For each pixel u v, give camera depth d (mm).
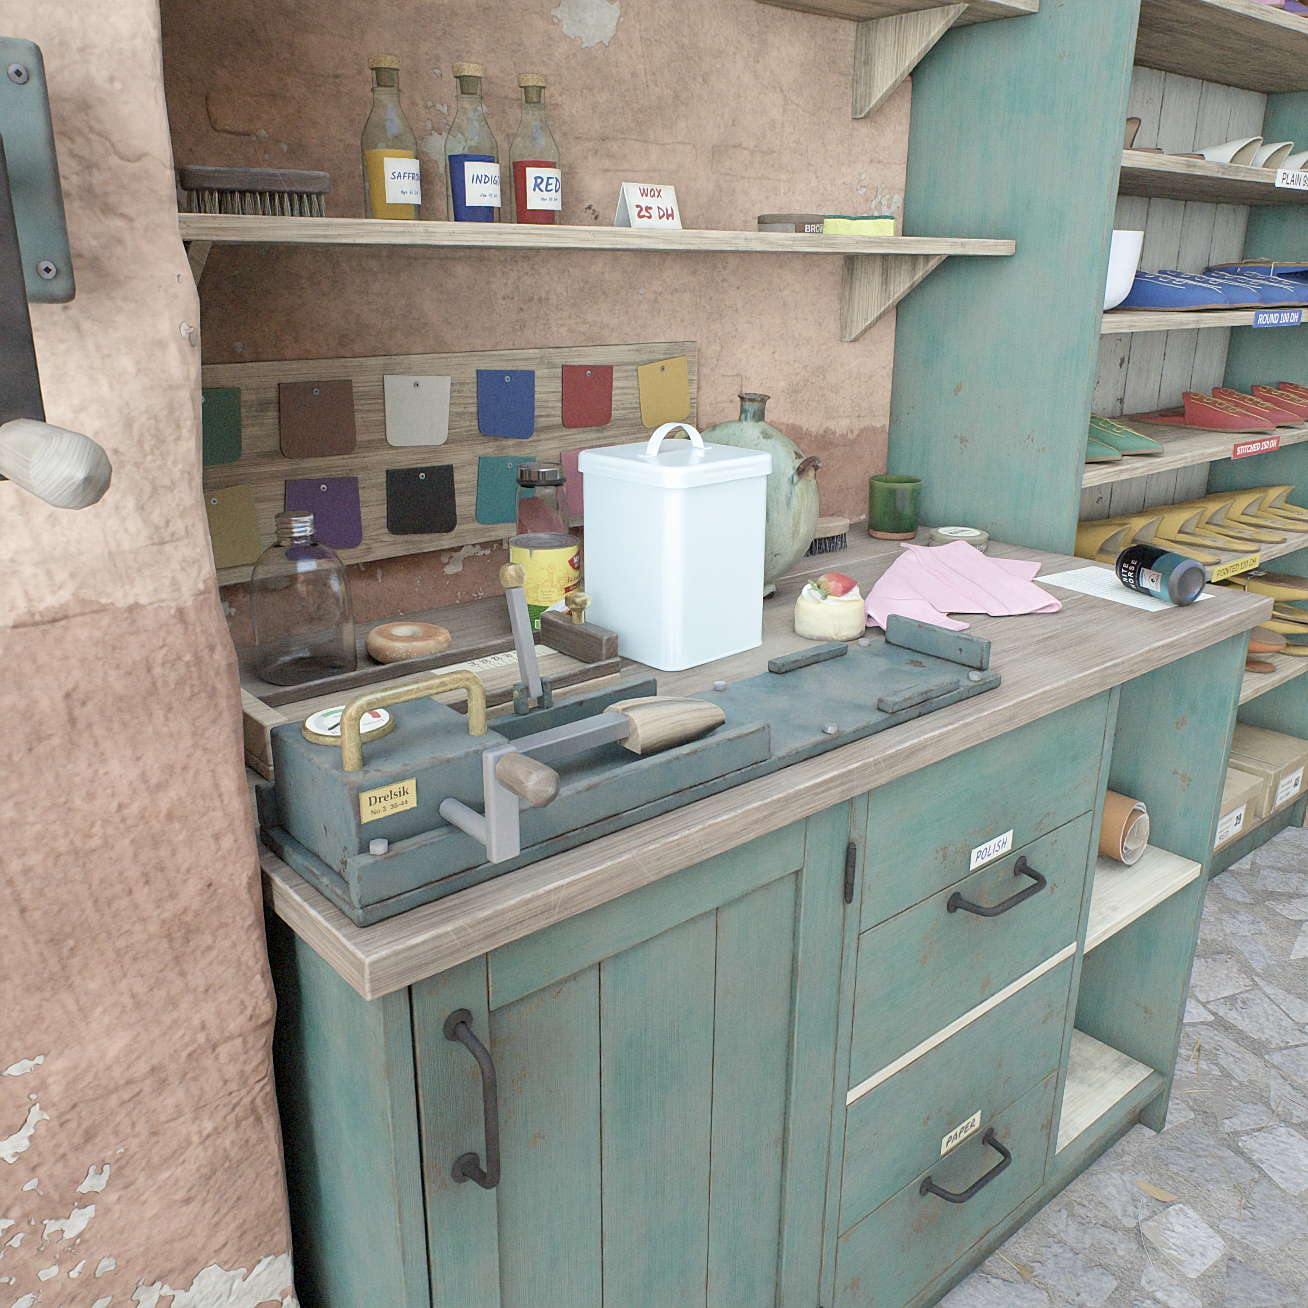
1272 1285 1431
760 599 1221
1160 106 2110
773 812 891
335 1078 797
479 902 738
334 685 1053
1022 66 1553
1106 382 2219
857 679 1100
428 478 1311
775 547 1352
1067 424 1606
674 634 1147
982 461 1721
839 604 1250
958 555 1579
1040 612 1362
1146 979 1643
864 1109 1118
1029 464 1663
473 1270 819
